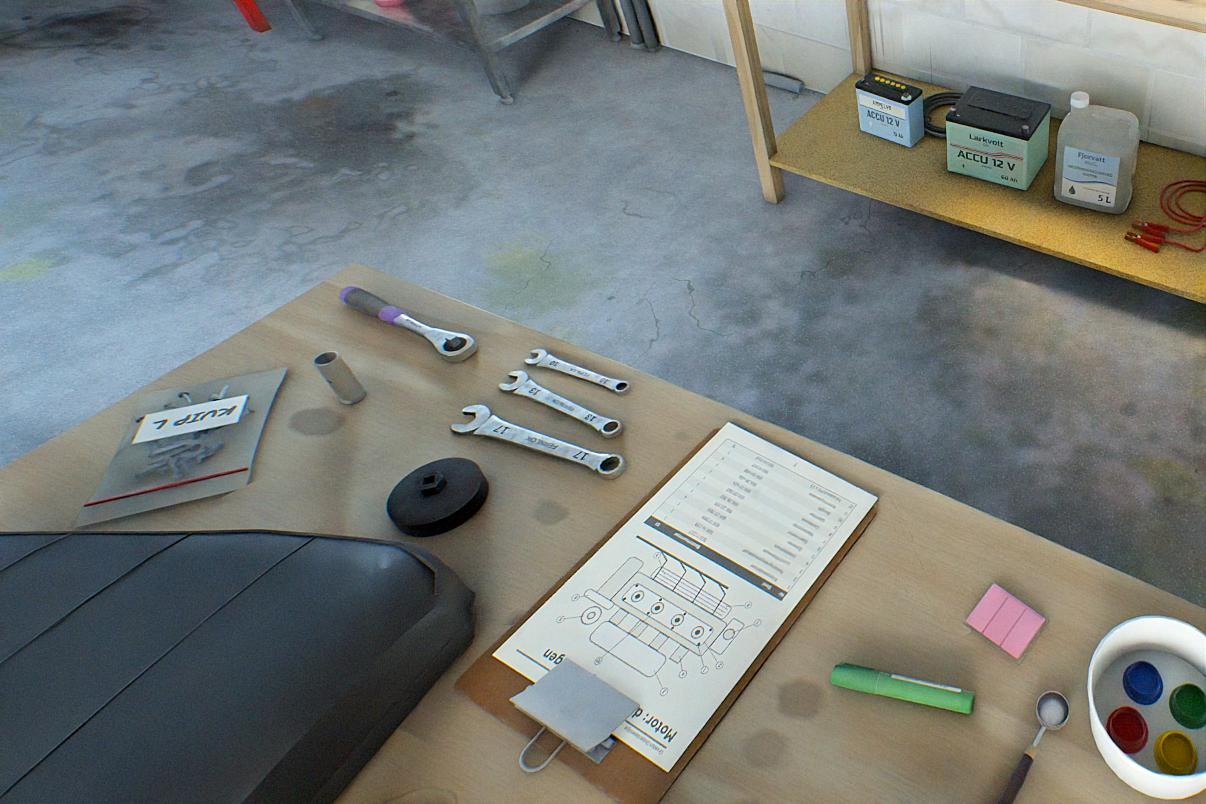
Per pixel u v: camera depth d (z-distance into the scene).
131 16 3.390
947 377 2.252
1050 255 2.595
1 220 2.617
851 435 2.119
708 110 3.106
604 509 1.002
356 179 2.782
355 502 1.011
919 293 2.470
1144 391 2.230
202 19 3.401
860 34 2.893
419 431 1.077
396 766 0.827
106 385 2.221
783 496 1.009
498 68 3.023
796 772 0.816
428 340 1.163
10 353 2.289
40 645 0.821
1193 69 2.540
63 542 0.896
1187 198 2.537
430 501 0.980
